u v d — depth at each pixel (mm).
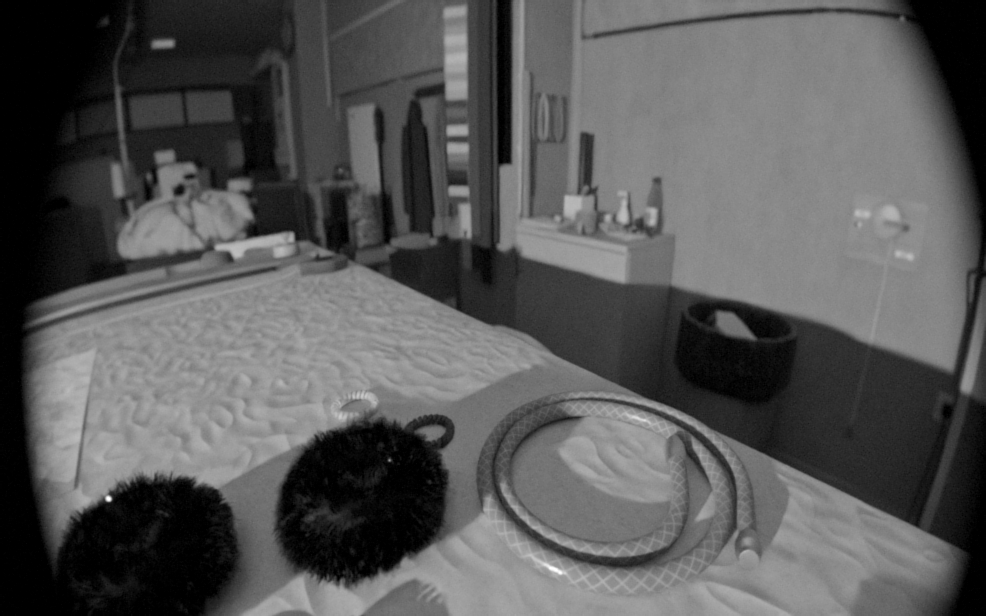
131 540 276
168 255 2560
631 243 1802
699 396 1609
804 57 1468
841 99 1407
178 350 637
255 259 1074
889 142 1318
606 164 2233
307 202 4714
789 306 1701
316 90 4401
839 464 1650
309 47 4244
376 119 3749
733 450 407
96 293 844
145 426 454
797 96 1519
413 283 2720
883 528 329
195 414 480
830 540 324
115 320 761
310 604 279
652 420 456
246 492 371
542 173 2291
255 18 4604
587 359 2031
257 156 6562
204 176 6078
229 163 6413
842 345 1572
